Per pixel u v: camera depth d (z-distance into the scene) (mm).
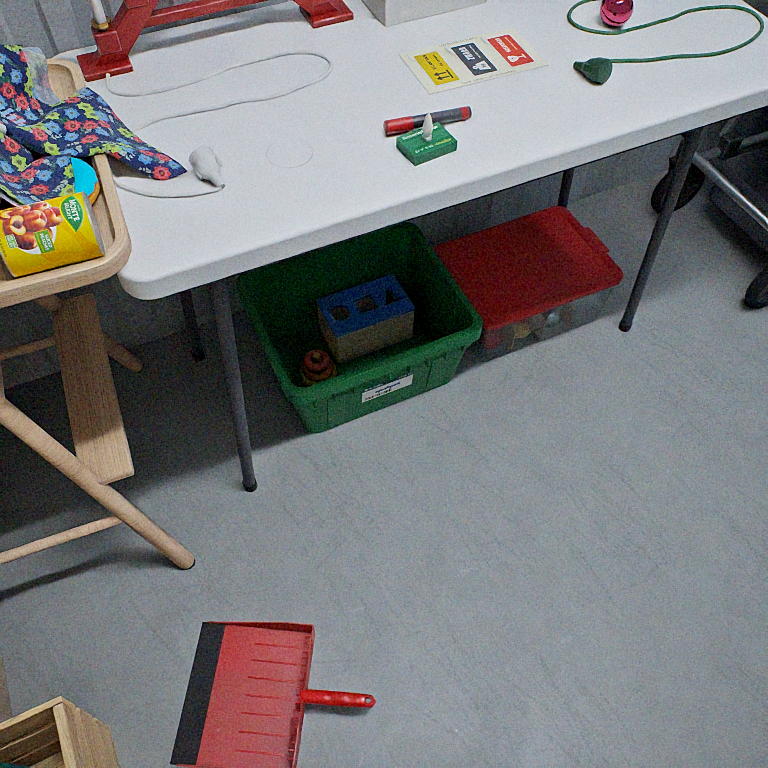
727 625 1381
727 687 1317
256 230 934
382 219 978
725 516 1511
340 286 1738
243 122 1064
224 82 1122
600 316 1822
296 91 1109
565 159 1046
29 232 796
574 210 2047
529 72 1142
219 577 1430
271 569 1440
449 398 1677
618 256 1944
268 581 1426
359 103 1092
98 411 1274
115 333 1695
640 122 1069
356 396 1541
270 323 1722
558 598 1409
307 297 1717
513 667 1335
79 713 1131
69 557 1452
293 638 1360
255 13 1239
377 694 1307
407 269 1769
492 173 1004
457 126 1061
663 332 1794
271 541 1474
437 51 1170
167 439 1610
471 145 1036
